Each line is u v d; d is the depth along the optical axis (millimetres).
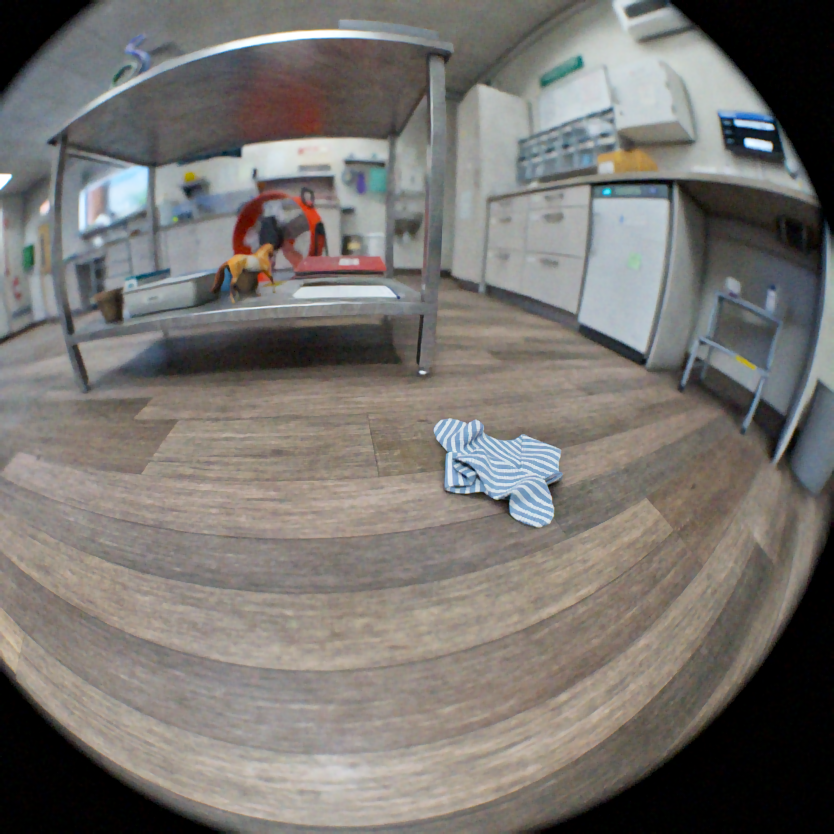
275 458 439
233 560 264
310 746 88
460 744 89
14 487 201
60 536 190
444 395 651
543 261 1486
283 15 948
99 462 354
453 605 230
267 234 1569
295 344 961
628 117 639
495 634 193
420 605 233
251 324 1229
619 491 344
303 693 139
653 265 749
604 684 99
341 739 99
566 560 258
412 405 608
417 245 3647
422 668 169
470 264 2392
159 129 497
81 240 2499
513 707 114
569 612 194
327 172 2788
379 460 448
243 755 62
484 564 274
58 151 225
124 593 174
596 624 169
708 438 417
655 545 231
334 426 531
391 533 322
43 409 462
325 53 352
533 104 1524
